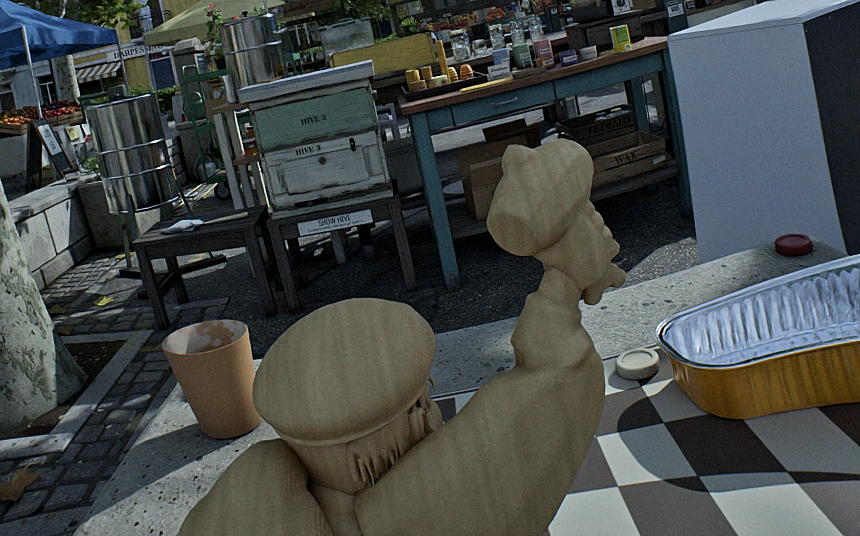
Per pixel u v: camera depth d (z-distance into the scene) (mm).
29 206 3784
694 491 344
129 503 439
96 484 1574
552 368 156
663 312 559
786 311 461
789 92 1675
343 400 157
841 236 1568
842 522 323
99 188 4393
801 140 1651
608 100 6169
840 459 353
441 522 145
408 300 2608
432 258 3077
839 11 1668
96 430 1852
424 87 2946
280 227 2751
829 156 1583
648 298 599
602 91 6813
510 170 173
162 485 455
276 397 164
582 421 156
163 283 2913
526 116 6556
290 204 2831
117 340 2658
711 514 330
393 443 161
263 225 3077
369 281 2950
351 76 2827
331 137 2839
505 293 2426
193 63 7601
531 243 163
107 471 1620
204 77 5674
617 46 2663
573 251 166
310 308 2745
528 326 168
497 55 3083
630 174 2739
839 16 1666
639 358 478
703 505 336
